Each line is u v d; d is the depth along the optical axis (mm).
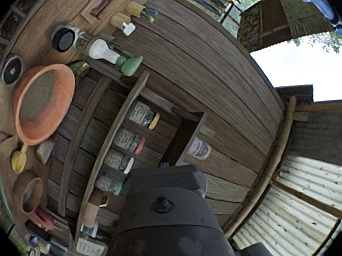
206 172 851
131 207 73
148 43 582
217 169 805
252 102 841
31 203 214
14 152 153
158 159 673
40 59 178
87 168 560
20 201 121
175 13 595
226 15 2082
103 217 607
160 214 59
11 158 135
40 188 307
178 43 628
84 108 495
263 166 1004
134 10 419
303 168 698
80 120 494
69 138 517
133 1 406
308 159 683
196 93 692
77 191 546
